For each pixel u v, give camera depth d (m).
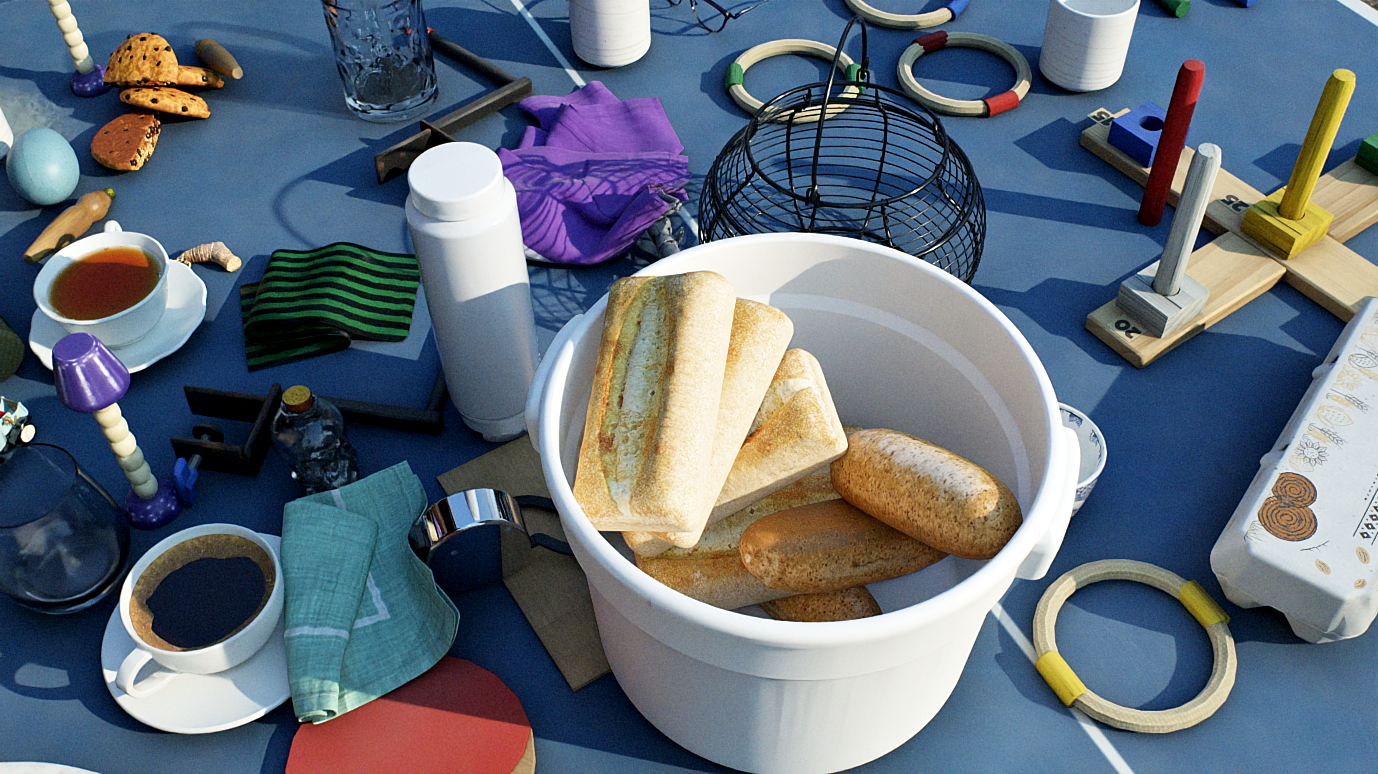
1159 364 1.065
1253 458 1.000
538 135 1.266
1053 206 1.195
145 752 0.865
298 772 0.841
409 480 0.987
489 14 1.426
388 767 0.840
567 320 1.116
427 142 1.243
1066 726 0.859
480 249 0.880
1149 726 0.846
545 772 0.848
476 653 0.907
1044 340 1.086
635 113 1.289
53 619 0.934
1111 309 1.086
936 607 0.670
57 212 1.227
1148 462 1.000
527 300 0.947
